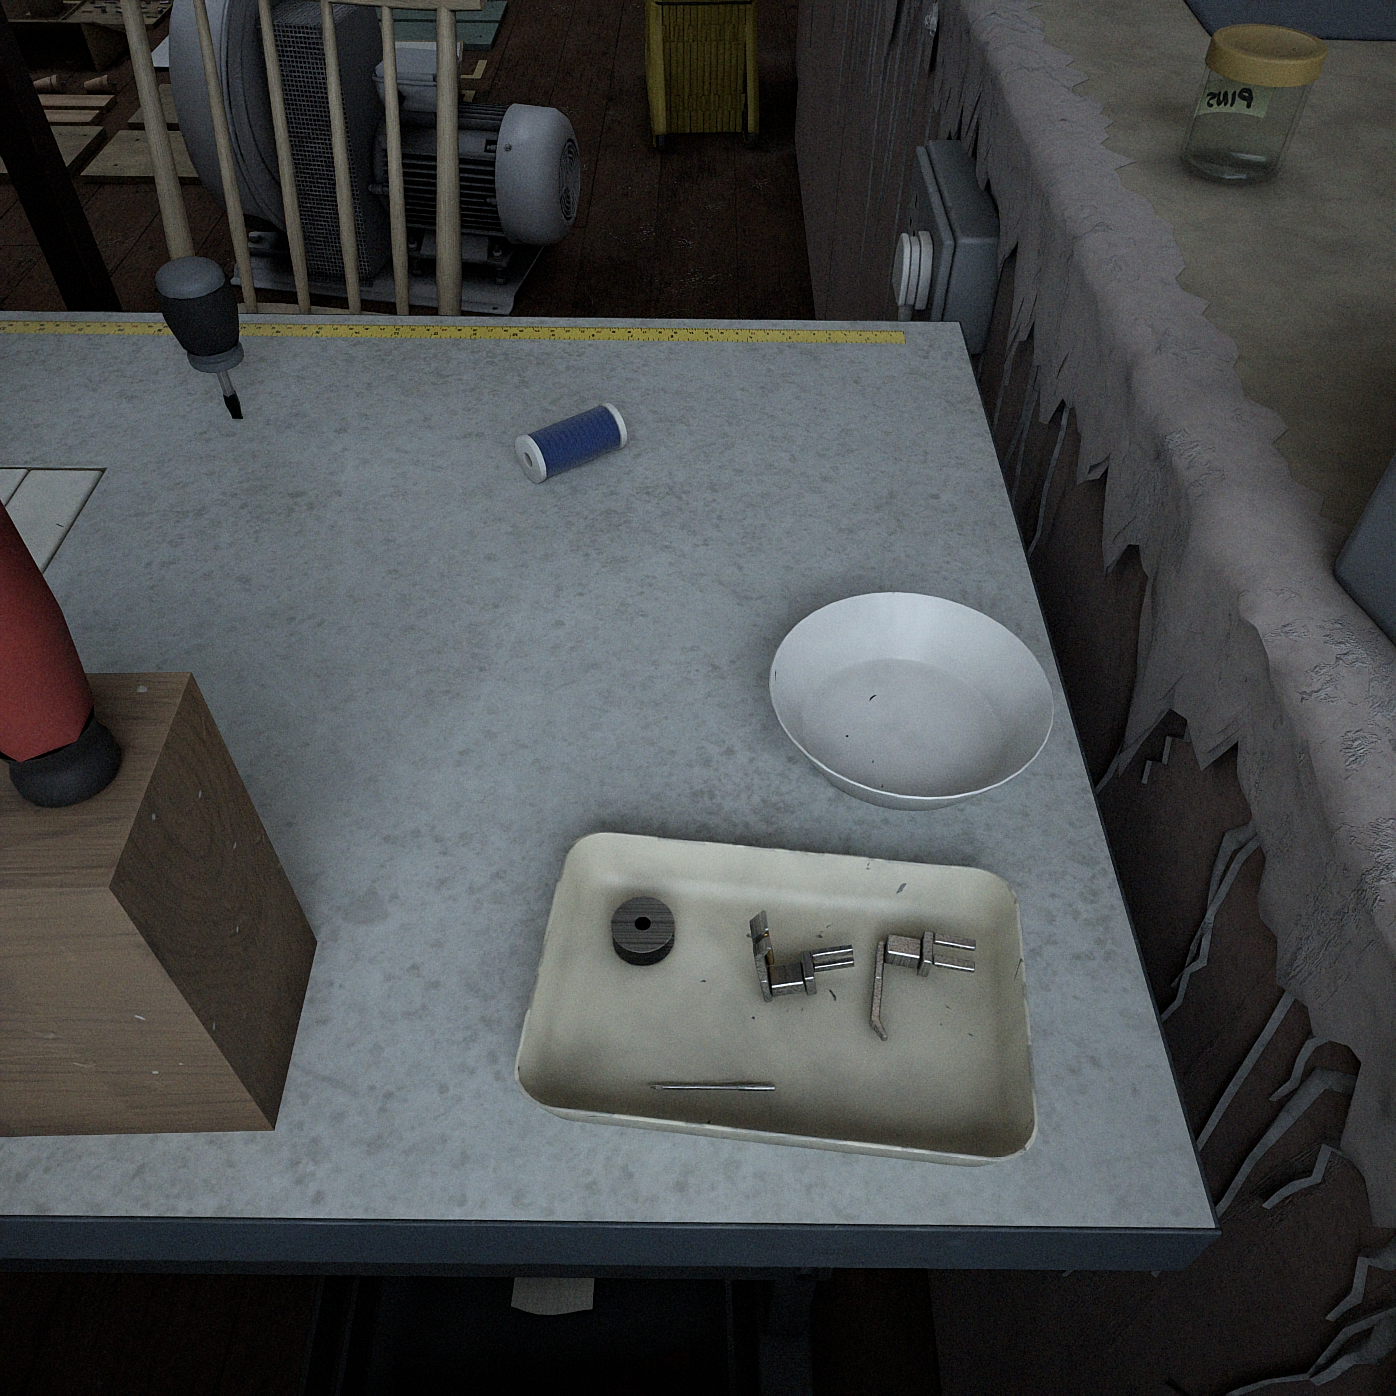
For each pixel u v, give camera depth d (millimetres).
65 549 584
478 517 604
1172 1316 509
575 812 473
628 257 2448
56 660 265
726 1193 369
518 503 613
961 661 522
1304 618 404
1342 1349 376
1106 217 619
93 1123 374
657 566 579
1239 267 590
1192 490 466
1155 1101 391
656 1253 381
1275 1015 418
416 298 2308
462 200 2209
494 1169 374
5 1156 376
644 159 2792
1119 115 728
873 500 617
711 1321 1043
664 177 2724
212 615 552
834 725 505
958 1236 366
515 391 686
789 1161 377
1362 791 356
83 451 641
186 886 316
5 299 2307
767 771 489
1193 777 494
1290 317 556
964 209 832
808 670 514
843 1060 399
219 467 632
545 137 2139
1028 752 466
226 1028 343
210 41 1249
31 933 287
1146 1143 382
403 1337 1032
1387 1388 351
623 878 445
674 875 444
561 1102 385
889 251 1329
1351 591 413
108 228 2520
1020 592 568
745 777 486
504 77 3155
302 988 413
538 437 609
